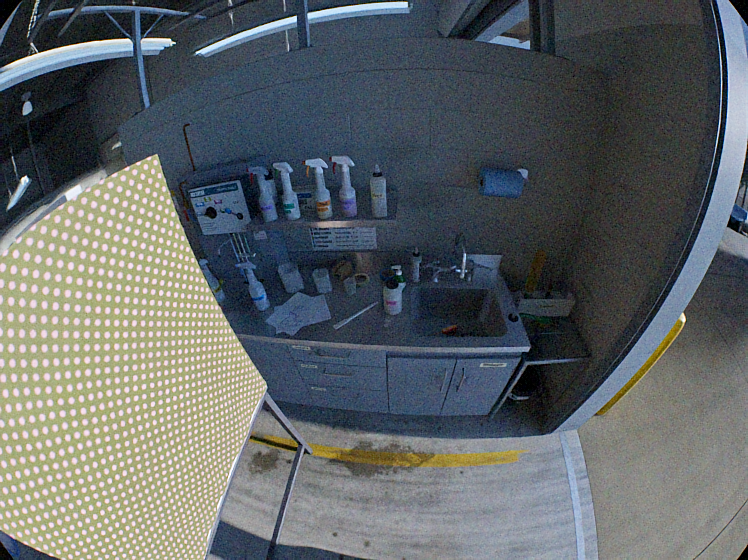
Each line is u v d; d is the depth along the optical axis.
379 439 1.639
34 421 0.143
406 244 1.598
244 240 1.481
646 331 0.791
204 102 1.108
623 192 0.910
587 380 1.125
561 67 0.822
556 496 1.121
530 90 0.945
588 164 1.103
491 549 0.958
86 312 0.304
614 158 0.928
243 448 0.834
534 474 1.285
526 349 1.116
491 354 1.212
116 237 0.373
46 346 0.207
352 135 1.225
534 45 1.310
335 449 1.590
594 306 1.212
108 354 0.351
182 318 0.583
